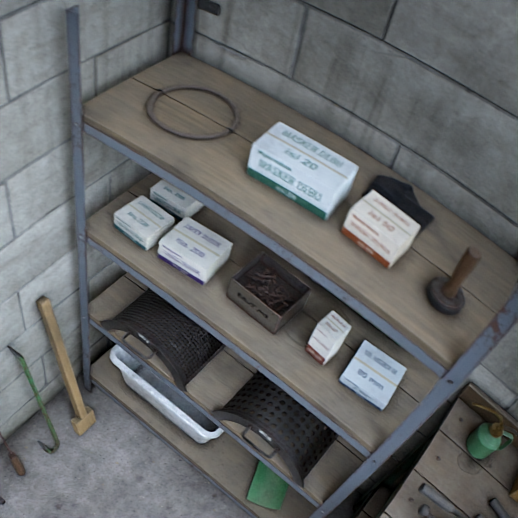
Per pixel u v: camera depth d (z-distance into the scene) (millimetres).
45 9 1120
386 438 1383
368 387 1407
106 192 1787
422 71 1031
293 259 1166
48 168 1513
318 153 1146
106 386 2373
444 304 1048
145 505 2302
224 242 1572
